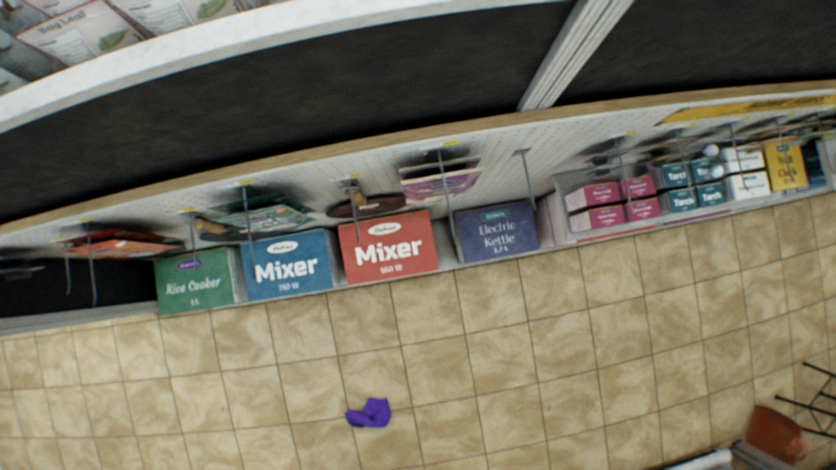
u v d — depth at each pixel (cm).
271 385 216.1
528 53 53.1
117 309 133.0
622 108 72.5
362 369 216.8
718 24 49.1
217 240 127.3
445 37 45.9
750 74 70.8
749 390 215.5
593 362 217.0
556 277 220.0
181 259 151.5
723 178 117.4
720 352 217.1
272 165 71.8
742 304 218.9
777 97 74.0
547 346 217.6
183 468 212.5
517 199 182.8
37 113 36.8
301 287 150.9
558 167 119.4
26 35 42.4
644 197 130.0
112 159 59.1
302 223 97.5
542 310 218.9
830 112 95.4
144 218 85.1
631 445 213.9
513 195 166.4
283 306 218.8
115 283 136.4
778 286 219.5
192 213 89.7
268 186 81.1
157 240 95.4
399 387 216.2
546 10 42.8
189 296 150.6
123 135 52.0
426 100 64.3
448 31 44.7
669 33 51.1
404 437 214.4
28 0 43.2
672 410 215.1
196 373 216.2
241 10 52.8
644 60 59.8
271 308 218.7
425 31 43.9
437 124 76.9
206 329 217.9
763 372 216.2
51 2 45.0
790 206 222.7
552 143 88.3
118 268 139.6
